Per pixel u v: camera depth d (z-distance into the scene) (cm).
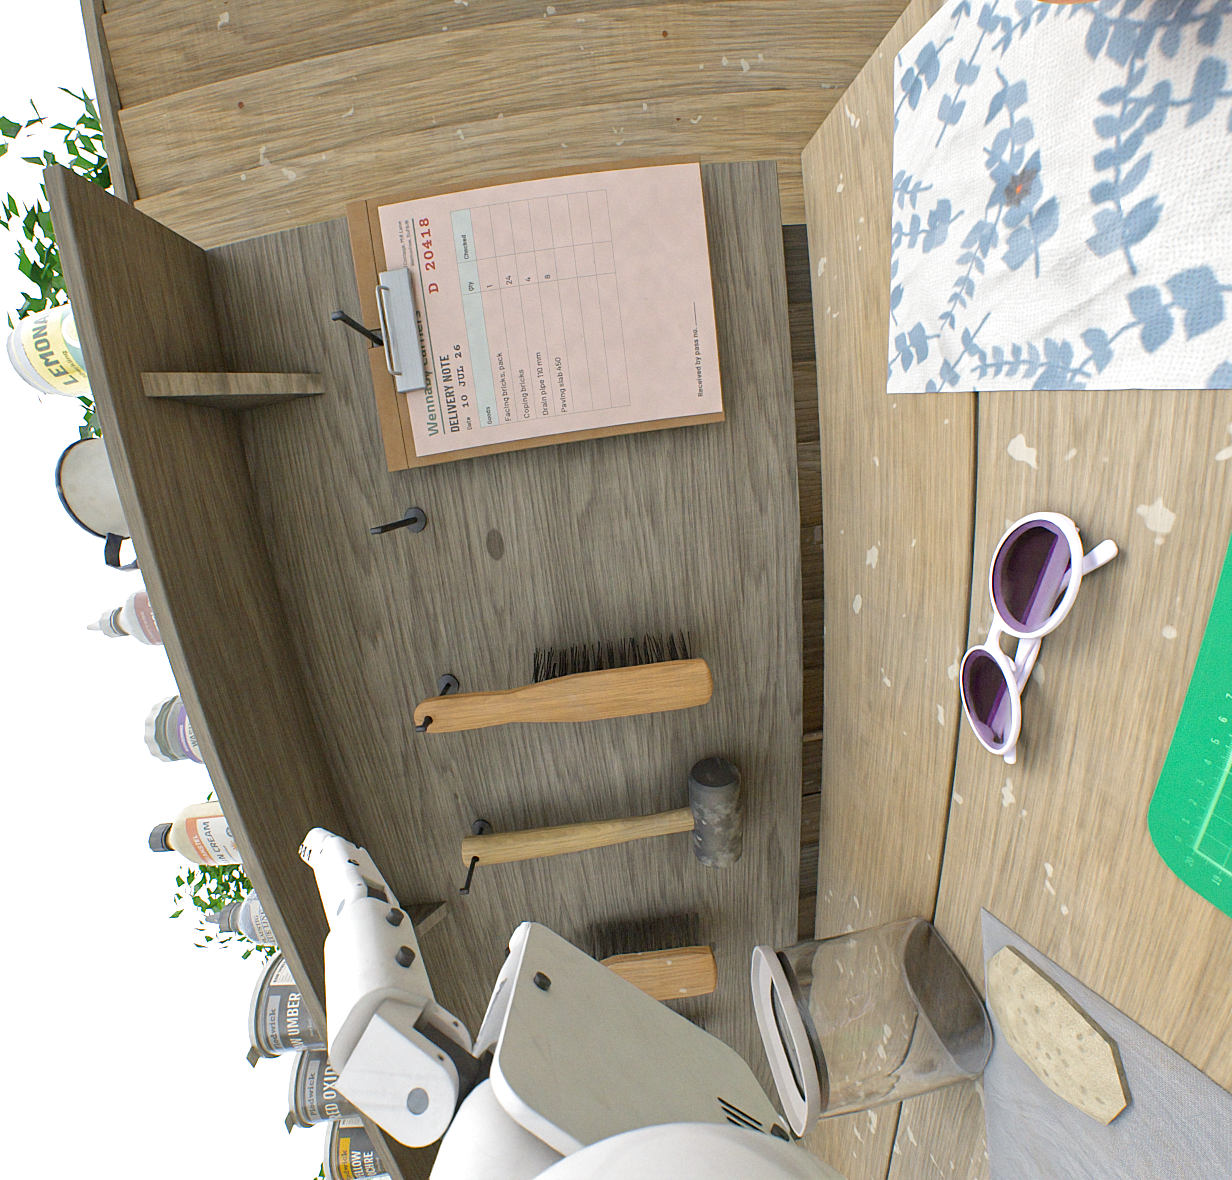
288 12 42.6
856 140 31.3
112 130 43.4
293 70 43.8
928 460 30.3
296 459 43.1
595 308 39.2
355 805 51.5
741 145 48.4
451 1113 6.7
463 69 45.2
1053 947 23.5
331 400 42.1
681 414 41.6
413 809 52.0
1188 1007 16.7
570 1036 8.5
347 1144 51.0
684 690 40.5
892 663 37.3
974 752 28.9
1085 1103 20.3
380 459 43.6
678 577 47.7
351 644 47.4
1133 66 14.7
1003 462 24.3
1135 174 15.5
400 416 40.3
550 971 10.8
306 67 43.8
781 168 49.3
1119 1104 19.0
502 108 46.7
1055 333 20.0
